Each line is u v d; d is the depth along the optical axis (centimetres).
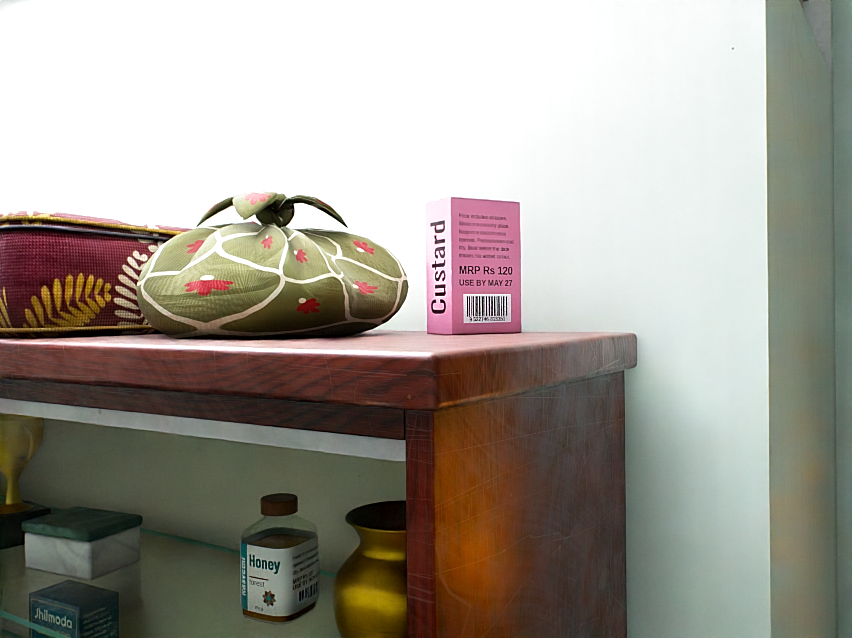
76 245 64.6
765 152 59.1
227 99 91.8
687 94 62.2
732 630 60.7
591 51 66.7
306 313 56.0
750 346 59.8
